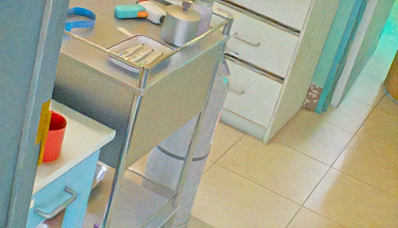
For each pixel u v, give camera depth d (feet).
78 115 6.283
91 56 6.342
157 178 8.915
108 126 6.429
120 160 6.388
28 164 4.333
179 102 7.086
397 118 13.778
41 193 5.518
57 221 7.662
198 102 7.596
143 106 6.323
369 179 11.664
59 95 6.541
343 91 13.329
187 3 6.890
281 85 11.269
